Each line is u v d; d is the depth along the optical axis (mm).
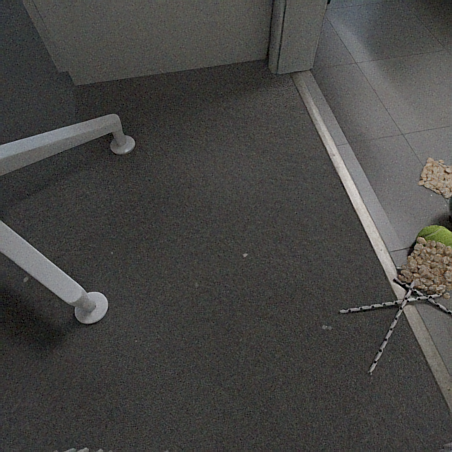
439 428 536
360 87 952
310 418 544
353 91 943
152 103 923
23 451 524
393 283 655
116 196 768
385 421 541
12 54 1039
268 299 643
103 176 797
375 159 817
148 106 917
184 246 701
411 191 769
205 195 766
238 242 706
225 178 791
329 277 665
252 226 725
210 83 965
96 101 928
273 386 568
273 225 726
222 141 851
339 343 602
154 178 792
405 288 650
